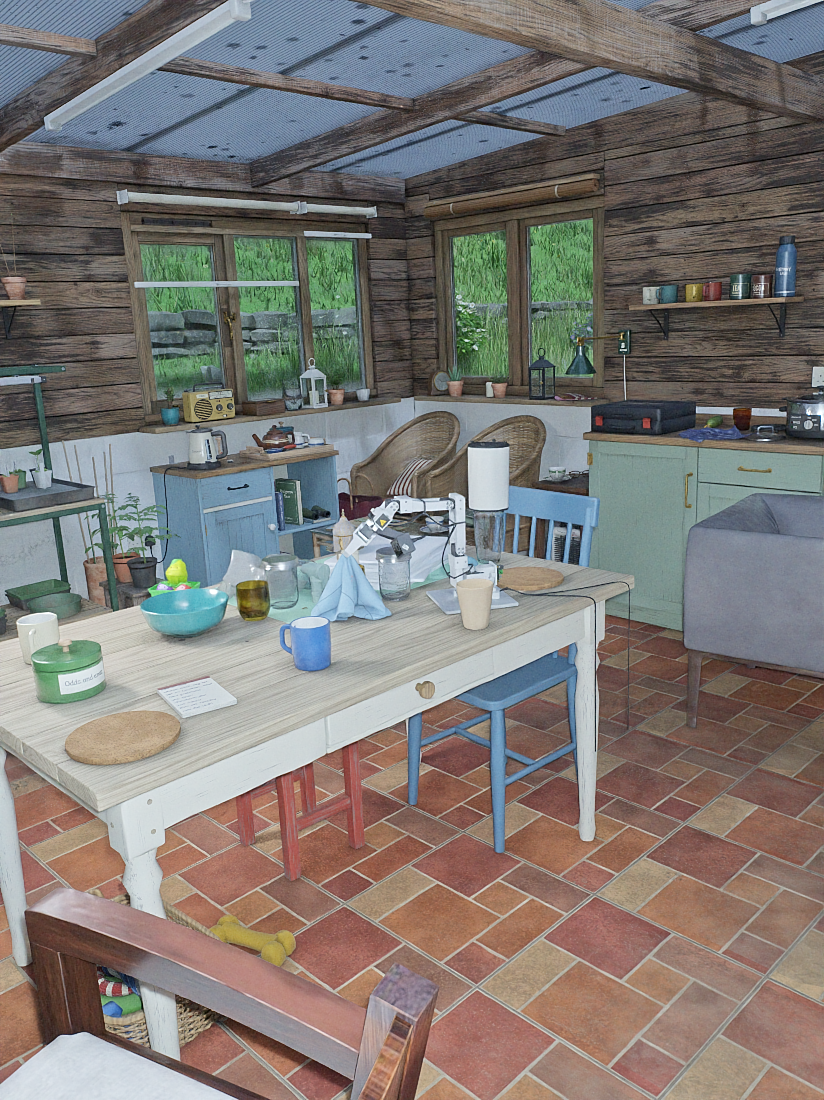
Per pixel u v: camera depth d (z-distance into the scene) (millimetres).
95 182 4157
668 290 4225
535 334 8362
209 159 4534
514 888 2372
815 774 2869
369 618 2146
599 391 4806
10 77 3137
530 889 2363
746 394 4212
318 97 3692
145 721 1616
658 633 4192
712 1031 1870
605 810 2721
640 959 2088
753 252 4059
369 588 2151
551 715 3385
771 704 3387
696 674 3177
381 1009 997
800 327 4037
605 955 2107
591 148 4520
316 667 1841
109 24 2769
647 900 2298
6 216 3911
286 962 2135
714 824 2619
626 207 4452
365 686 1769
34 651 1913
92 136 3941
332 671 1841
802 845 2497
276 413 4843
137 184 4299
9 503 3635
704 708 3381
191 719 1645
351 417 5414
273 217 4845
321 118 3998
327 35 3027
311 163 4334
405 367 5663
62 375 4175
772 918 2206
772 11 2784
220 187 4568
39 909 1256
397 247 5482
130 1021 1776
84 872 2535
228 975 1121
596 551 4387
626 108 4317
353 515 4976
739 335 4179
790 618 2915
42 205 4008
